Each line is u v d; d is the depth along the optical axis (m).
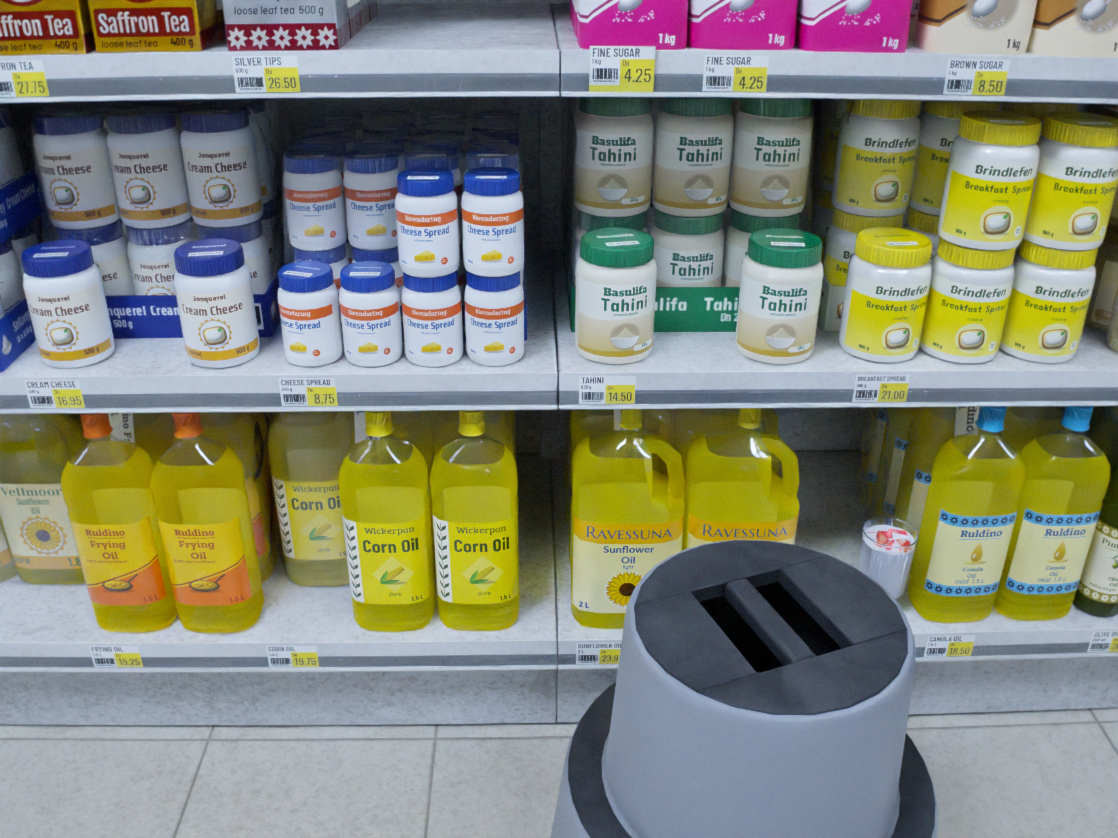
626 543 1.228
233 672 1.321
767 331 1.143
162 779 1.286
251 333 1.151
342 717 1.361
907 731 1.369
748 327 1.157
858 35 0.990
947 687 1.367
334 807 1.252
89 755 1.319
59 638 1.267
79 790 1.267
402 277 1.198
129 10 0.969
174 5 0.968
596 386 1.142
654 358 1.176
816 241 1.127
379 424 1.174
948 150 1.161
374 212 1.145
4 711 1.344
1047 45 1.008
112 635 1.274
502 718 1.369
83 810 1.239
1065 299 1.129
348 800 1.262
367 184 1.130
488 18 1.210
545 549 1.446
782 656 0.921
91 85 0.977
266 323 1.215
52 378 1.120
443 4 1.341
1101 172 1.062
